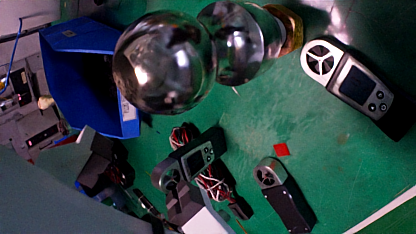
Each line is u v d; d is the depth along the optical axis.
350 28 0.177
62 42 0.375
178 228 0.567
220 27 0.132
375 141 0.202
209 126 0.374
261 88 0.279
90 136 0.082
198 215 0.104
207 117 0.368
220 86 0.322
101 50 0.343
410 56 0.145
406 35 0.141
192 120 0.397
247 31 0.134
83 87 0.587
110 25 0.457
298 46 0.204
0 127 2.679
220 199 0.384
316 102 0.237
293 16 0.190
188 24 0.100
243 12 0.133
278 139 0.293
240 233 0.455
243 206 0.386
